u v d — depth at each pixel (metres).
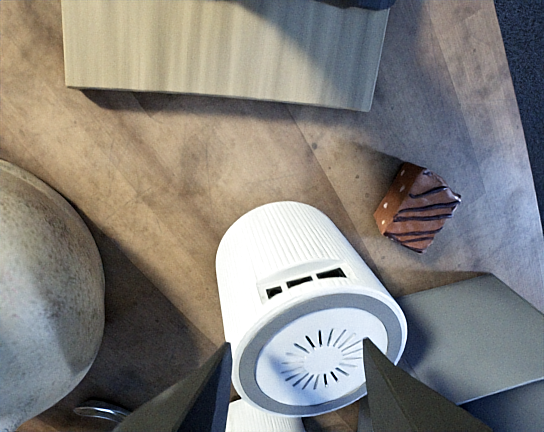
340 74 0.238
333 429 0.439
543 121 1.227
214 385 0.140
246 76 0.228
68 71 0.208
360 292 0.192
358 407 0.428
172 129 0.251
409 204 0.279
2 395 0.188
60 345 0.209
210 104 0.248
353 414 0.432
